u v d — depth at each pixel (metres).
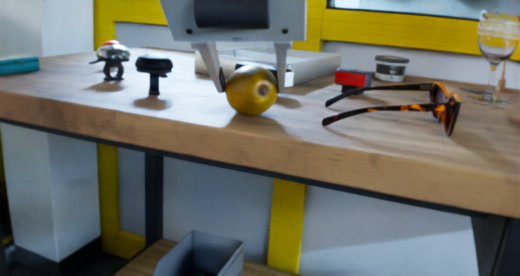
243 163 0.480
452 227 1.220
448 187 0.411
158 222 1.353
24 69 0.736
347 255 1.350
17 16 1.255
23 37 1.263
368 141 0.469
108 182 1.580
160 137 0.509
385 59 0.918
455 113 0.475
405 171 0.421
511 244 0.440
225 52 0.935
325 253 1.374
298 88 0.765
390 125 0.546
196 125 0.490
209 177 1.455
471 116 0.636
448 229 1.225
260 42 1.284
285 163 0.463
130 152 1.543
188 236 1.168
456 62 1.118
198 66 0.841
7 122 0.675
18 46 1.279
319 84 0.825
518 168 0.414
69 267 1.493
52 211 1.388
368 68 1.197
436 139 0.496
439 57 1.129
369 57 1.189
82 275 1.514
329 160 0.445
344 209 1.318
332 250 1.364
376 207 1.282
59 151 1.377
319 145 0.446
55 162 1.368
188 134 0.495
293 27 0.413
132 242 1.609
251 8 0.382
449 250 1.238
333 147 0.442
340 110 0.612
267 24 0.390
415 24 1.109
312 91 0.746
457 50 1.089
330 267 1.380
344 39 1.178
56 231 1.413
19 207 1.445
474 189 0.403
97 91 0.620
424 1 4.668
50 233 1.417
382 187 0.433
